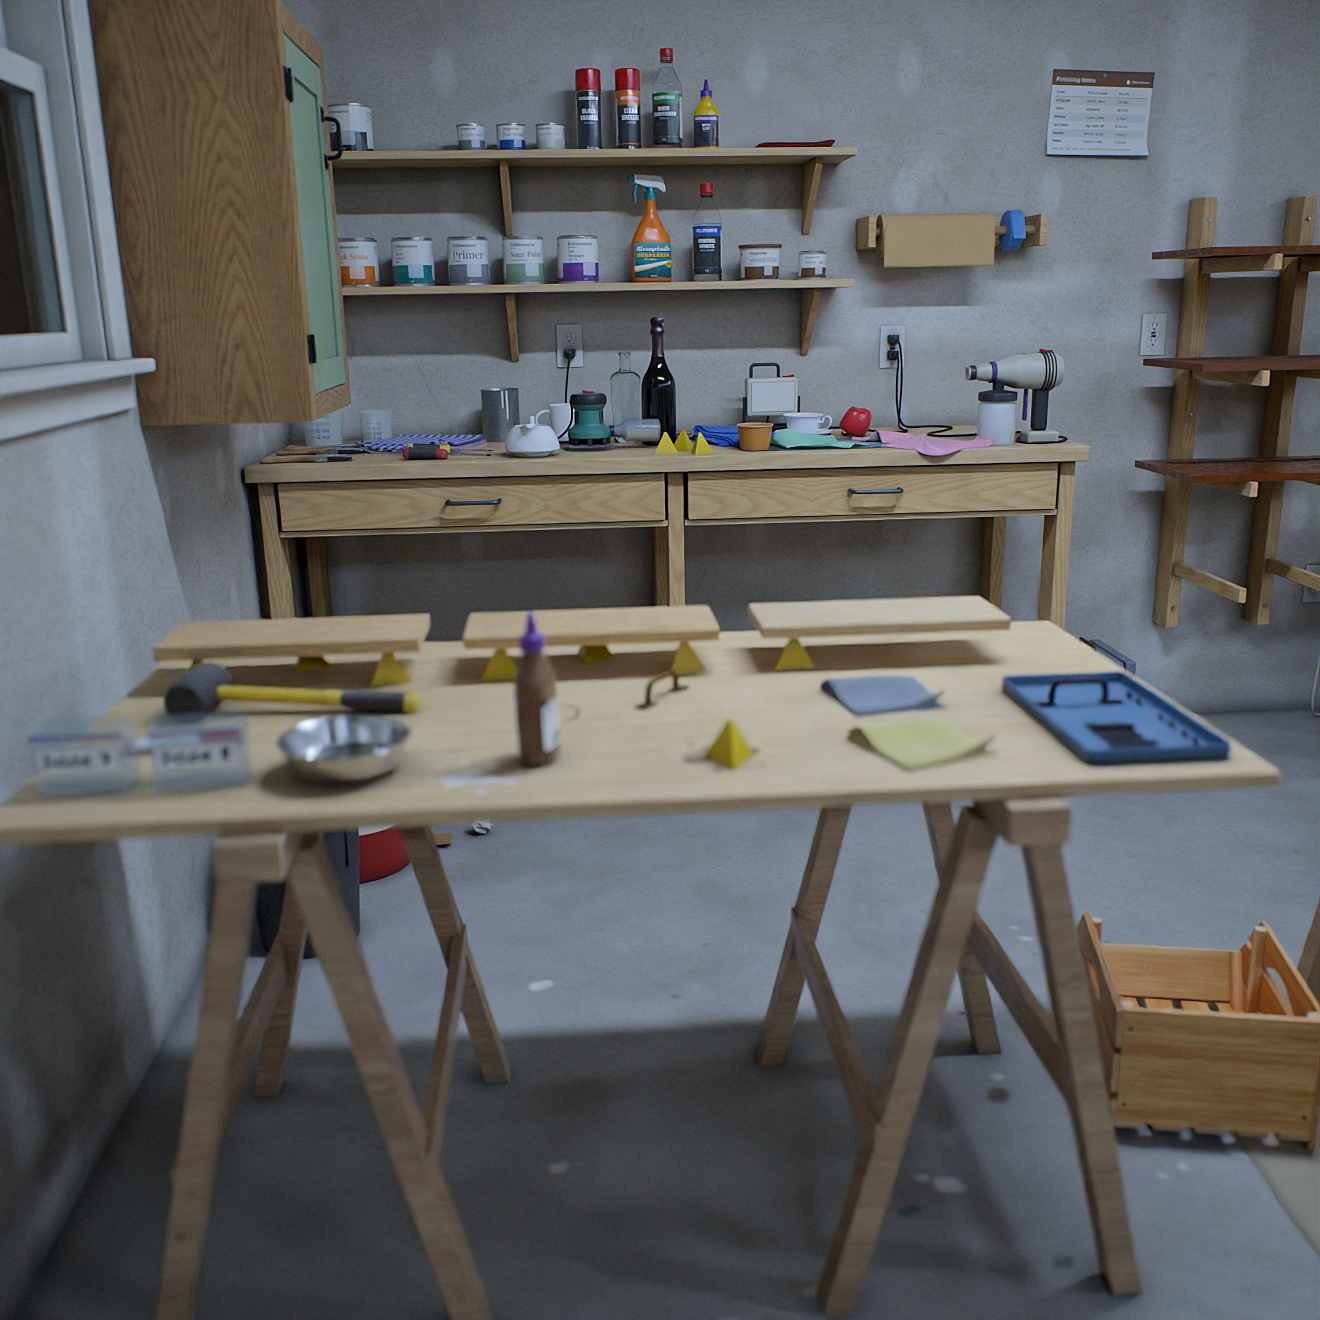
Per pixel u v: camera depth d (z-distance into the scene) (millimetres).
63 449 1907
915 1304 1635
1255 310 3600
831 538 3683
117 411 2104
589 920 2670
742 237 3442
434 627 3664
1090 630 3819
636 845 3035
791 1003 2118
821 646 1944
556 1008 2338
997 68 3377
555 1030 2267
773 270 3325
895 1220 1785
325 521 2985
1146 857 2922
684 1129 1990
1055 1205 1809
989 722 1583
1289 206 3512
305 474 2933
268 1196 1856
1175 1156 1908
